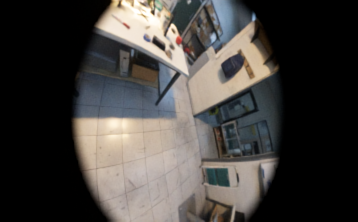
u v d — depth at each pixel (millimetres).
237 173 999
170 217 801
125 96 877
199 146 1784
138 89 1045
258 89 2316
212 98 1517
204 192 1450
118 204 498
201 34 2455
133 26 341
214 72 1471
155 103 1210
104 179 491
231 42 1126
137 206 611
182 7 1895
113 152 627
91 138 501
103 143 576
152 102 1172
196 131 1870
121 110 800
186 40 3026
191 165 1406
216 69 1430
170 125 1314
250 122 2578
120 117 773
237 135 2013
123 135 750
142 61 774
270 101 1935
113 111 727
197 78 1869
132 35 321
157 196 801
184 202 1022
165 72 1626
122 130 756
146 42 387
